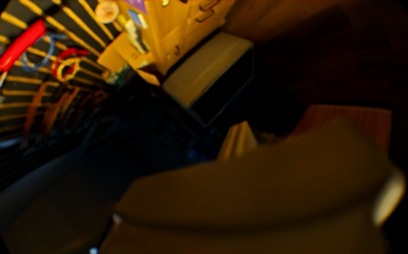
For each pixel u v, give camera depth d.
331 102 0.871
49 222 0.619
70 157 1.346
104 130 2.127
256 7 0.746
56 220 0.737
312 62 0.781
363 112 0.517
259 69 1.391
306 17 0.534
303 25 0.601
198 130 4.402
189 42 0.907
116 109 1.931
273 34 0.866
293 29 0.690
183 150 4.827
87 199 1.469
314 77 0.870
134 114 2.983
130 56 0.684
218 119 4.476
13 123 0.234
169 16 0.407
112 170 2.596
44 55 0.301
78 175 1.643
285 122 1.838
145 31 0.440
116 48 0.658
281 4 0.586
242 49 1.067
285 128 1.973
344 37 0.416
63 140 0.948
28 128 0.348
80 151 1.609
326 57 0.642
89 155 2.171
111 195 2.001
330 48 0.563
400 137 0.279
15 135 0.269
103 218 1.453
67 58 0.475
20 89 0.227
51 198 0.881
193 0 0.421
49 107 0.492
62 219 0.833
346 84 0.631
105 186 2.048
